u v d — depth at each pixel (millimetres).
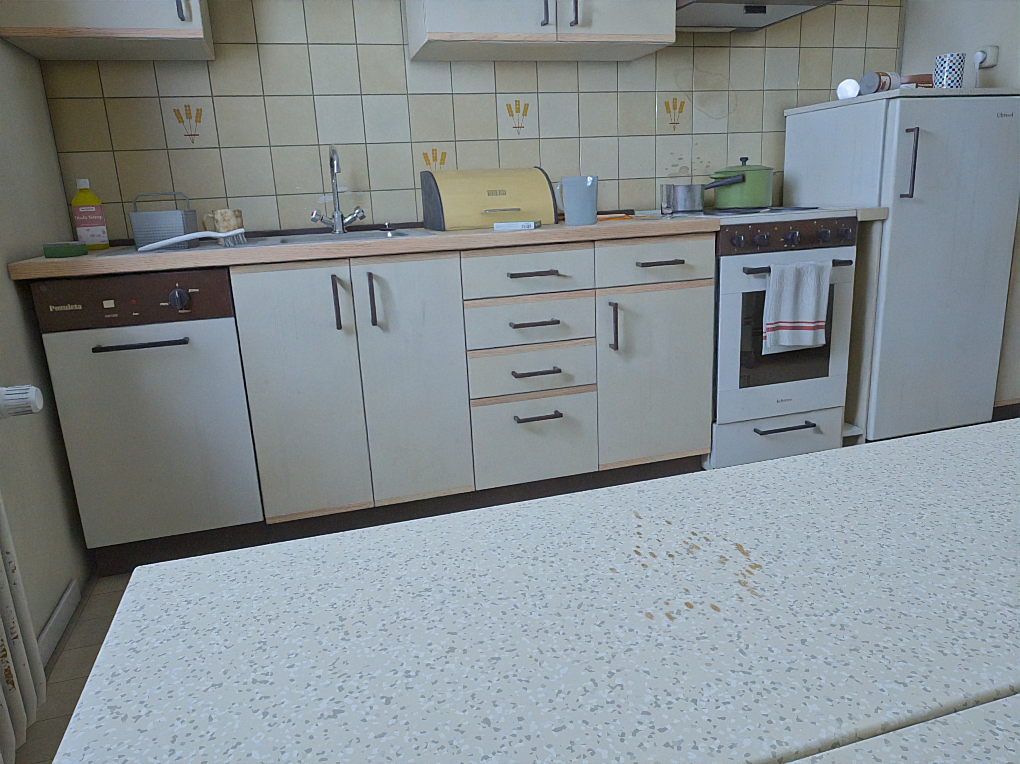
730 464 2406
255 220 2360
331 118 2356
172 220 1953
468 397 2101
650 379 2259
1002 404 2713
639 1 2242
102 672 350
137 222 1950
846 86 2566
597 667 336
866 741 284
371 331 1977
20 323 1725
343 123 2370
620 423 2265
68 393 1797
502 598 397
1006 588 383
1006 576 394
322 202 2406
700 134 2737
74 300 1751
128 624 390
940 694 308
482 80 2464
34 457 1711
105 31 1865
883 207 2344
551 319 2113
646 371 2249
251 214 2353
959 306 2522
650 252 2161
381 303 1968
